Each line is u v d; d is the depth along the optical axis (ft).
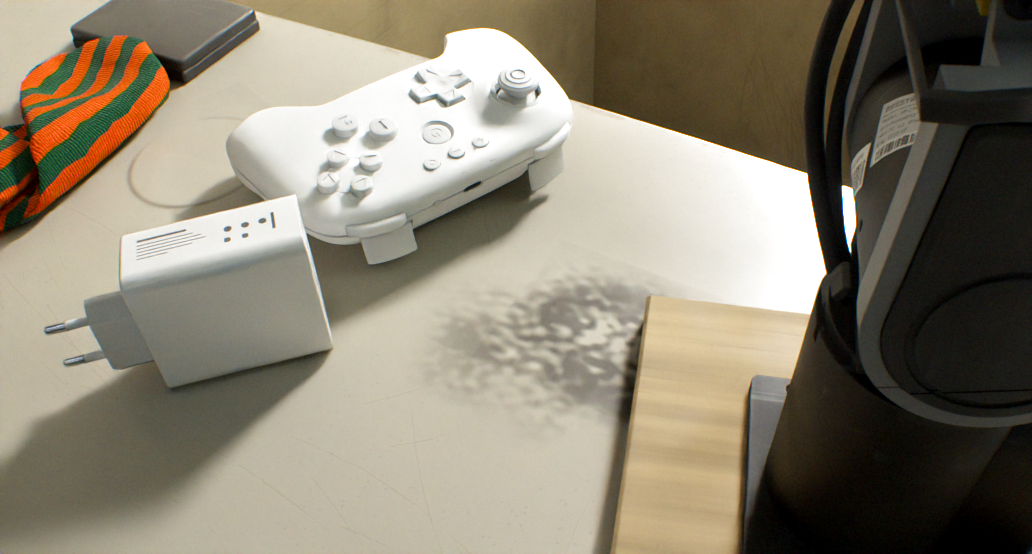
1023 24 0.489
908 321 0.582
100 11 1.731
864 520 0.825
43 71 1.560
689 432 1.025
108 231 1.345
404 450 1.069
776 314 1.144
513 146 1.280
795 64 5.117
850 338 0.742
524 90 1.296
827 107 5.196
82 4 1.865
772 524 0.924
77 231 1.347
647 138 1.471
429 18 3.976
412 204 1.216
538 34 4.988
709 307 1.154
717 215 1.342
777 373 1.080
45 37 1.774
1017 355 0.584
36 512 1.007
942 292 0.558
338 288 1.252
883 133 0.665
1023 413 0.624
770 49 5.135
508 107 1.305
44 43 1.756
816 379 0.783
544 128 1.308
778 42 5.078
